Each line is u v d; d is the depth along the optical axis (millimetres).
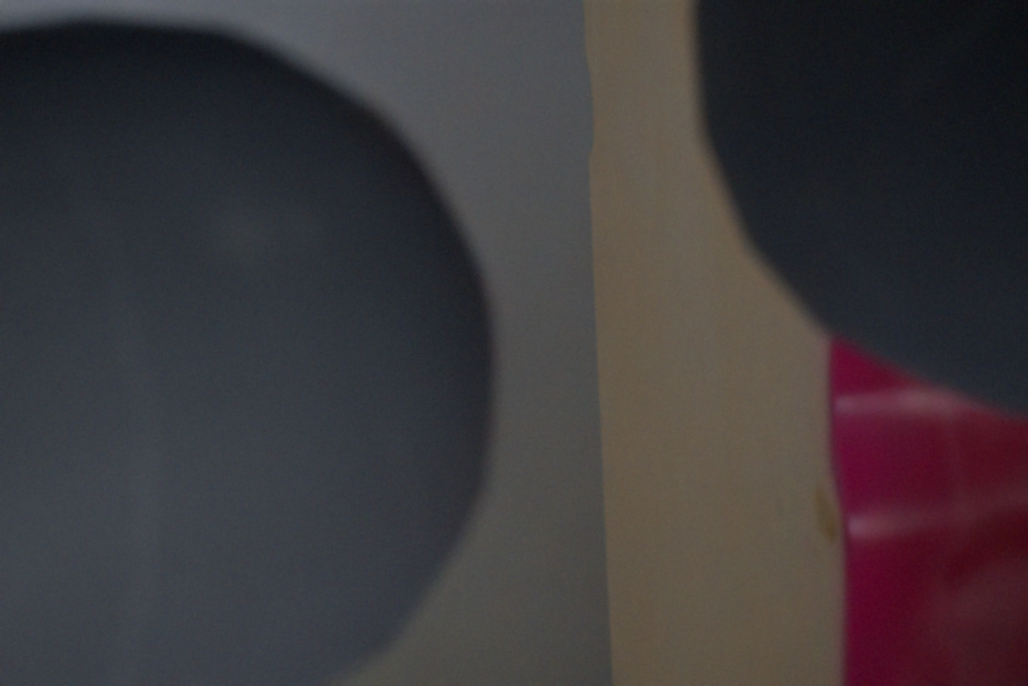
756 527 98
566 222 156
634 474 143
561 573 171
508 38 153
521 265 161
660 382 125
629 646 156
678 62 107
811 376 82
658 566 135
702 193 104
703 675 120
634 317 134
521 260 161
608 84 136
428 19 158
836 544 81
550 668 177
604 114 139
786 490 90
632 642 154
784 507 91
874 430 79
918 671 82
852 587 80
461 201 163
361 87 166
